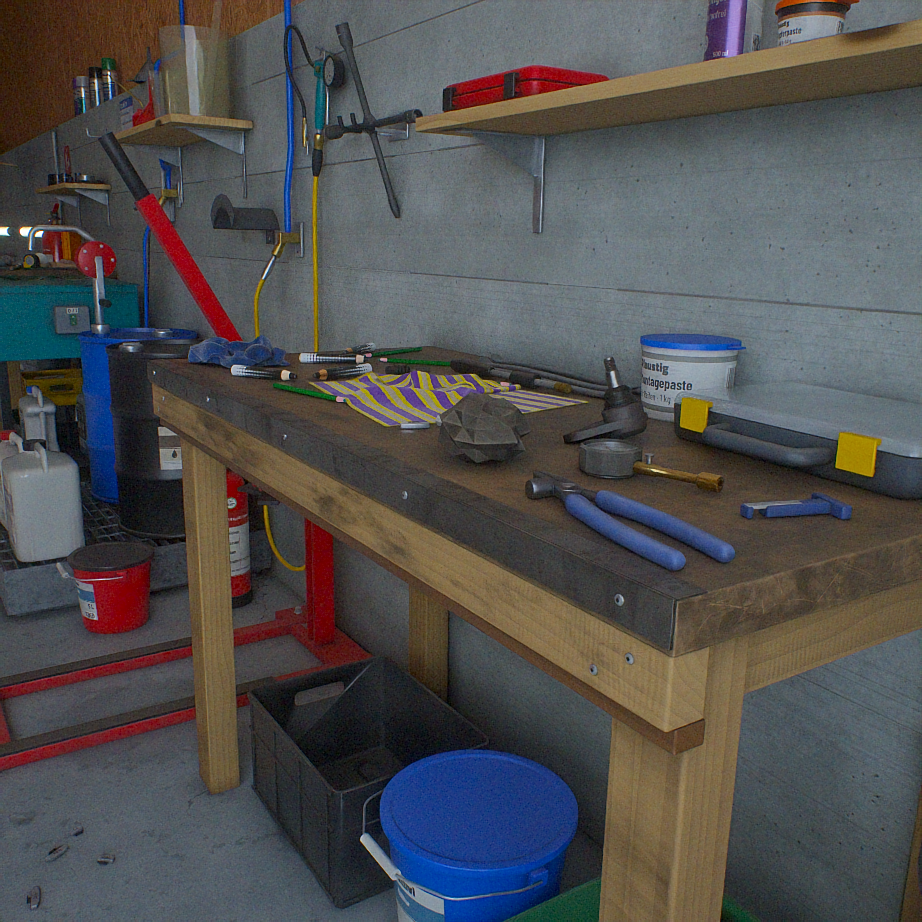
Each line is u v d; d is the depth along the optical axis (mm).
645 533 713
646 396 1187
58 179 4519
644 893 706
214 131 2688
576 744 1682
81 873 1558
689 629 591
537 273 1618
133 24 3934
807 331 1165
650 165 1360
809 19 969
